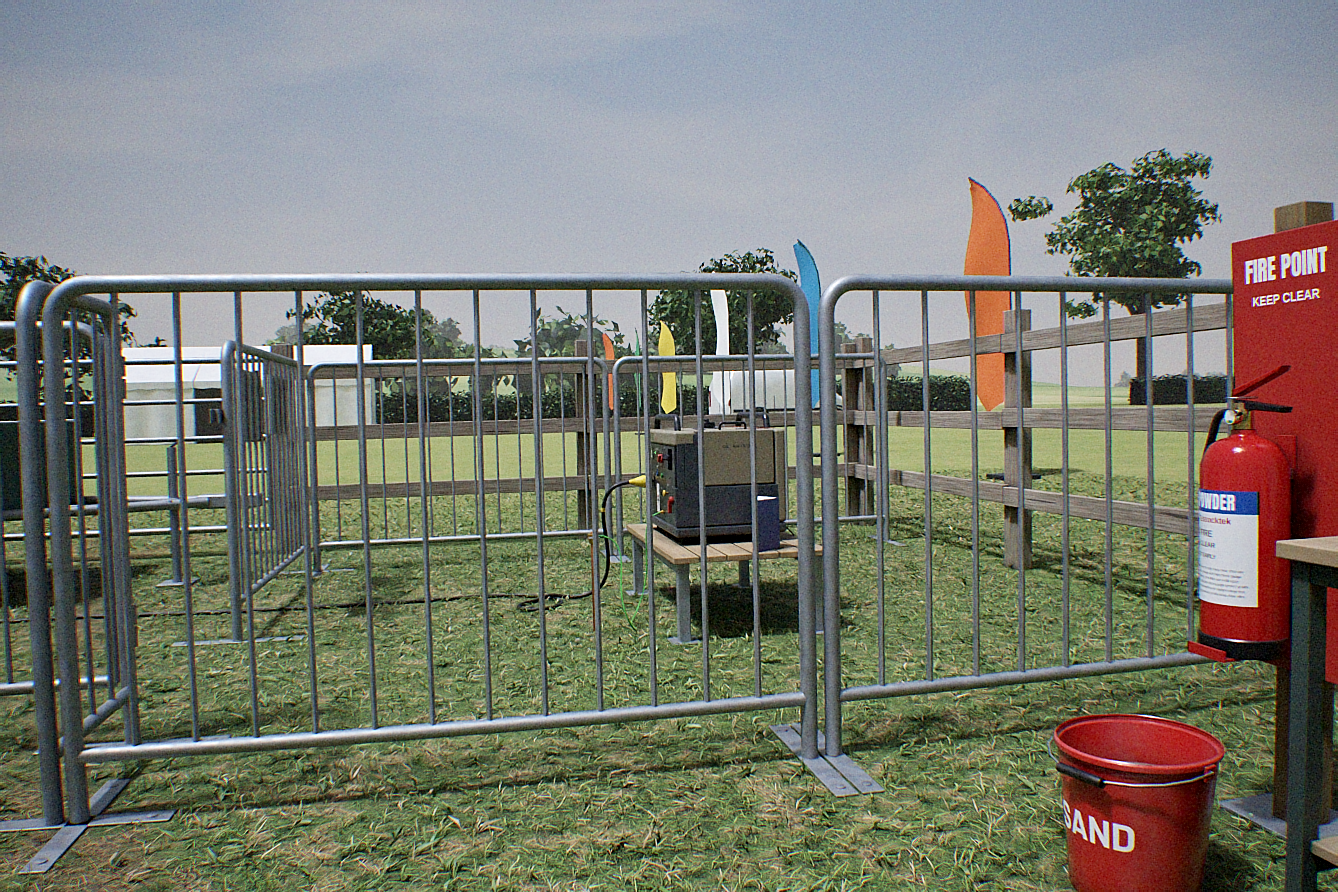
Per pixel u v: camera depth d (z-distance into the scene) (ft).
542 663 6.752
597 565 6.810
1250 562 5.334
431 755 7.434
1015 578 14.256
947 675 9.283
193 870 5.513
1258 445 5.359
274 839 5.941
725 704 7.003
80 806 6.117
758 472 11.840
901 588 13.762
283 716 8.455
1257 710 7.716
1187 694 8.269
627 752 7.427
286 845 5.856
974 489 7.394
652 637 6.903
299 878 5.423
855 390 21.090
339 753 7.499
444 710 8.579
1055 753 6.977
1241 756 6.825
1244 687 8.497
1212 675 8.916
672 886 5.283
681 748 7.487
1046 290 7.466
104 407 7.618
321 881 5.387
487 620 6.665
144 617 12.806
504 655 10.514
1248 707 7.940
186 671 10.012
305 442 6.396
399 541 16.661
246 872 5.392
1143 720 5.417
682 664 9.763
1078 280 7.492
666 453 12.130
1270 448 5.349
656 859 5.615
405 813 6.335
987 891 5.101
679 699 8.575
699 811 6.287
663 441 12.227
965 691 8.744
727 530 11.779
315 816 6.294
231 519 11.230
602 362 17.297
